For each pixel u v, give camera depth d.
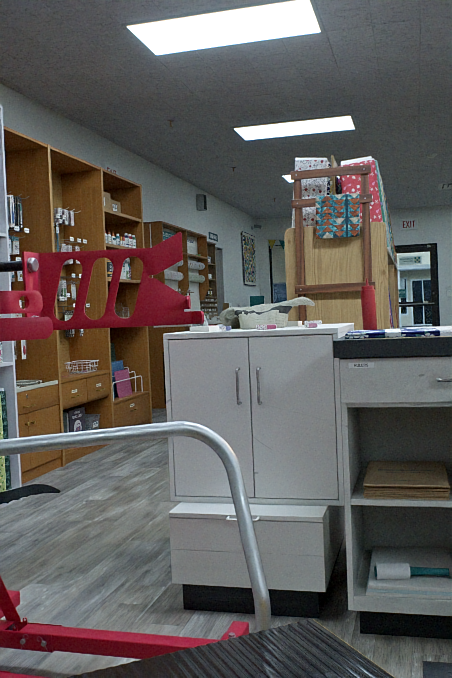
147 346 6.616
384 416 2.571
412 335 2.149
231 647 0.815
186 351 2.555
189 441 2.566
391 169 9.588
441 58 5.299
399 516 2.572
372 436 2.585
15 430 4.071
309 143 7.887
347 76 5.637
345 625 2.296
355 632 2.243
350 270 4.256
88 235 5.793
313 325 2.504
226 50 4.969
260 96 6.074
